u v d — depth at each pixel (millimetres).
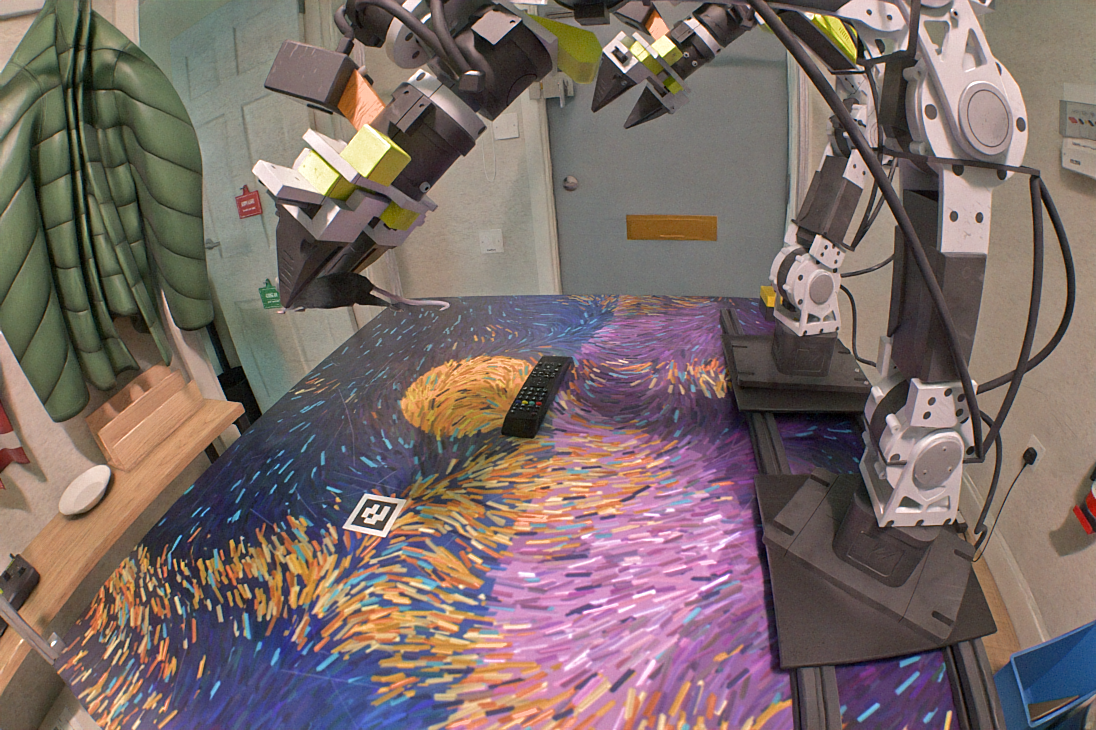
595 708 296
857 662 281
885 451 267
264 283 1603
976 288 187
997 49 744
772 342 701
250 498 530
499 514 499
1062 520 667
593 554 439
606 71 418
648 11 406
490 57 214
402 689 314
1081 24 332
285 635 353
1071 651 451
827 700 239
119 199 542
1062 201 666
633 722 281
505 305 1059
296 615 375
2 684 168
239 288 1675
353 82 220
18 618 205
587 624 368
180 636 327
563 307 1018
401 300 306
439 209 1569
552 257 1570
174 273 672
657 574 409
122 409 636
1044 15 458
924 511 266
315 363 1799
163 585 383
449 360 840
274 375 1883
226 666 309
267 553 447
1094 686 311
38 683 308
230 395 1927
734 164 1297
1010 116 131
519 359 819
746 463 530
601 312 976
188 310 727
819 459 515
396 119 214
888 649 254
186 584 391
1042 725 364
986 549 1000
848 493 401
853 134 174
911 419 237
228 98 1255
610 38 1173
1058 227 146
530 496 521
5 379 386
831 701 237
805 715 235
